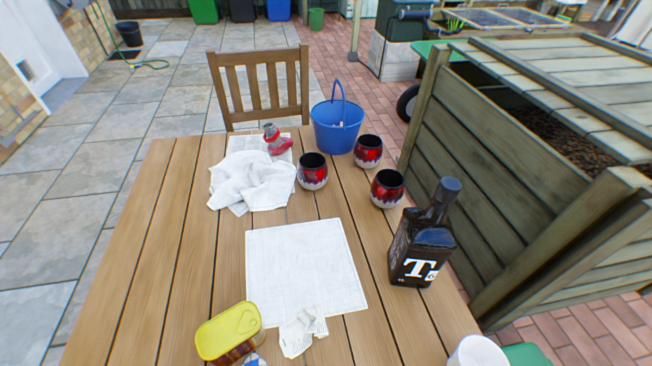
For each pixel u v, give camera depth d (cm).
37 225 153.9
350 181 79.2
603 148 70.1
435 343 49.2
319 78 300.9
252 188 73.8
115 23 365.5
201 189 75.9
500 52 109.5
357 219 69.3
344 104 74.8
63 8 266.7
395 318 52.3
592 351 112.9
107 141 211.9
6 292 126.2
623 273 102.6
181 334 49.6
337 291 55.8
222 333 42.5
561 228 78.1
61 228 152.8
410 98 219.0
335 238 65.0
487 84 144.7
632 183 61.7
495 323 106.9
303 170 70.3
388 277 58.2
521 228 94.4
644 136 68.5
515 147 92.9
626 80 98.9
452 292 56.1
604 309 125.4
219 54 113.1
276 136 81.1
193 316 51.9
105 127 225.9
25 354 108.5
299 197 74.4
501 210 102.2
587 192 70.2
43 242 146.0
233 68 118.8
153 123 231.2
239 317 44.2
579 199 72.3
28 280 130.7
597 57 115.6
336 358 47.3
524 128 89.9
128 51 350.4
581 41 131.3
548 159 81.9
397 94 276.7
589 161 125.0
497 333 117.7
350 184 78.3
